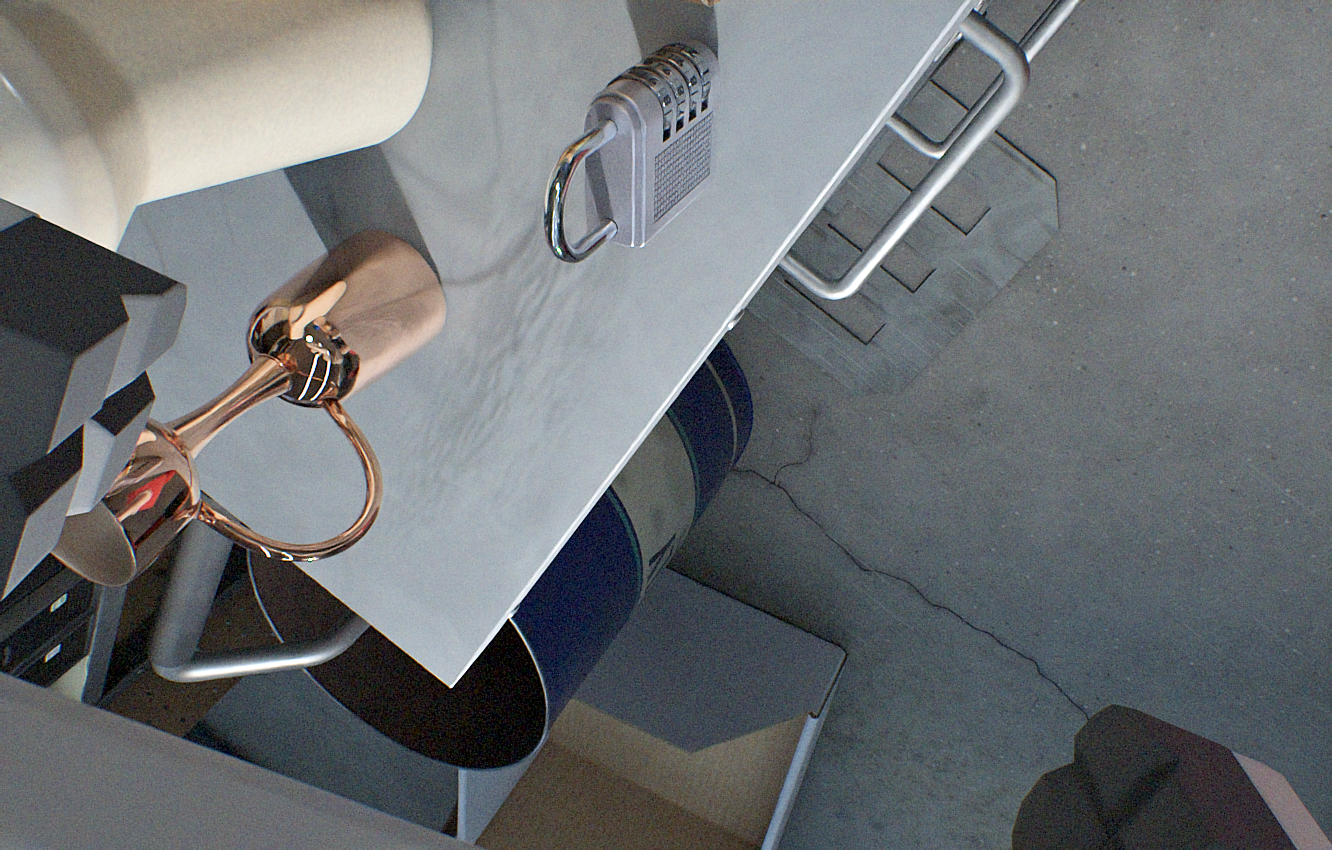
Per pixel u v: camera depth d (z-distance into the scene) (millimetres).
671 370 336
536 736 1269
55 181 211
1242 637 1395
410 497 428
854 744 1832
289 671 2557
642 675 1622
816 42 261
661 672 1630
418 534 439
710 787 2072
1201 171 1118
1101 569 1432
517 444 384
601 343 342
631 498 1276
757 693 1625
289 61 259
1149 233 1173
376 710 1367
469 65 307
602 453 369
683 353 330
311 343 320
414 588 461
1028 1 1101
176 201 393
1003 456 1403
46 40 213
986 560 1505
